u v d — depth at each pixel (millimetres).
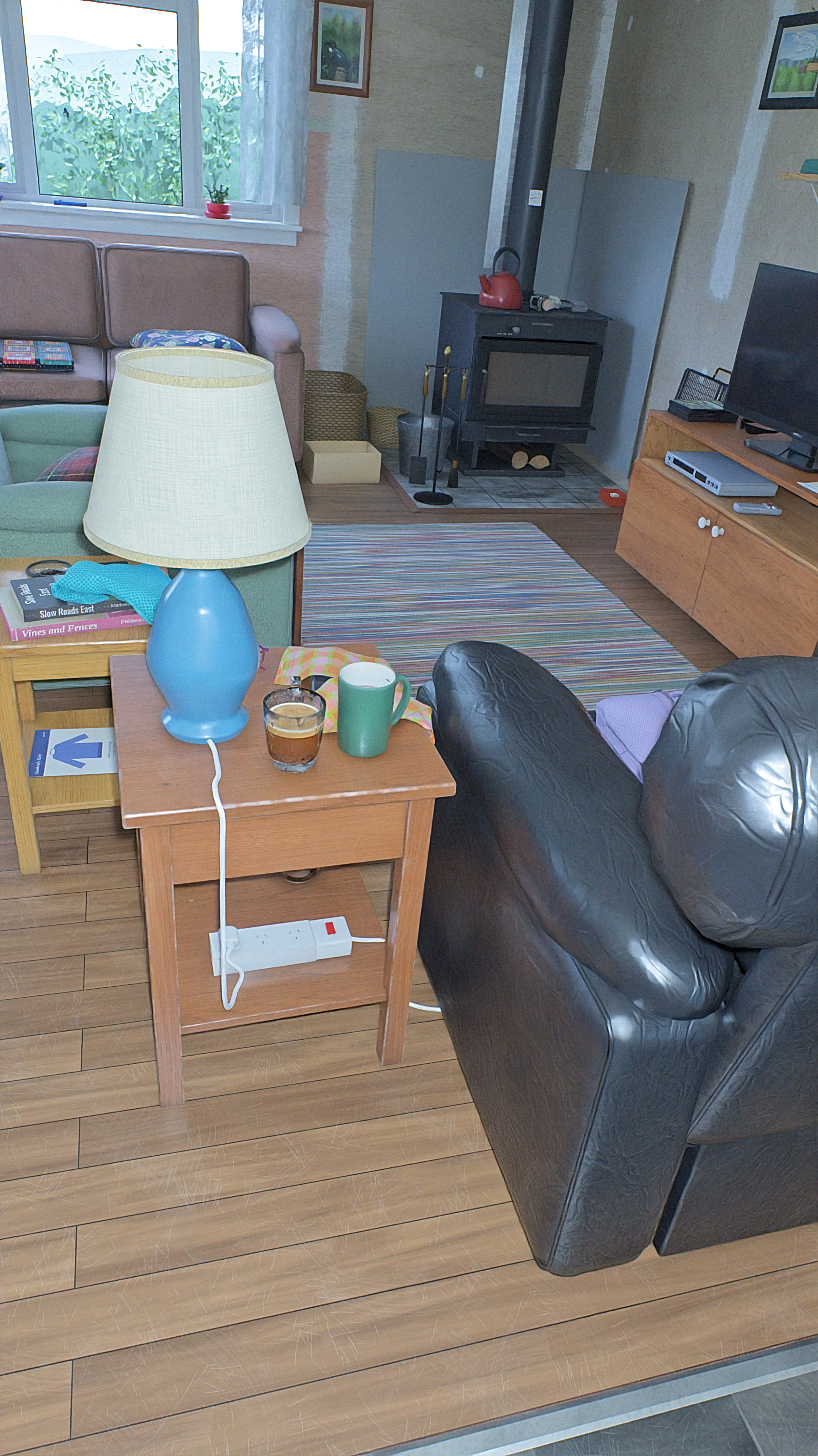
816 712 768
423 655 2802
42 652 1606
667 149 3926
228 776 1214
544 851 1114
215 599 1186
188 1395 1117
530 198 4046
